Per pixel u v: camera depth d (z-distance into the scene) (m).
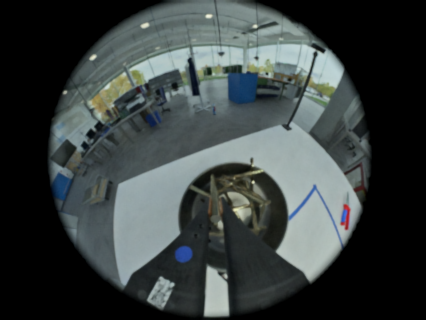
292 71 3.827
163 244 0.157
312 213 0.127
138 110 1.415
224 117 1.854
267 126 1.499
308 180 0.196
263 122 1.597
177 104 3.239
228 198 0.212
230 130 1.526
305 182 0.196
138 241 0.151
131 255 0.110
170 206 0.234
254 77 1.668
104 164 1.673
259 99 2.619
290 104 2.384
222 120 1.778
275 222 0.134
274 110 1.967
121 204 0.237
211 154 0.340
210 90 4.253
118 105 3.776
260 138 0.358
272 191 0.173
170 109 2.961
